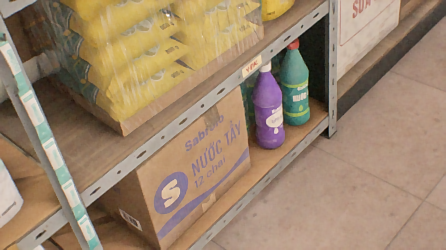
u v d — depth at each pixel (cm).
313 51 169.9
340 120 185.3
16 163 114.9
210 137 139.3
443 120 179.6
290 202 163.1
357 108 188.5
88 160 113.0
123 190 134.6
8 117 126.2
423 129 177.8
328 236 153.1
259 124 160.5
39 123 91.1
